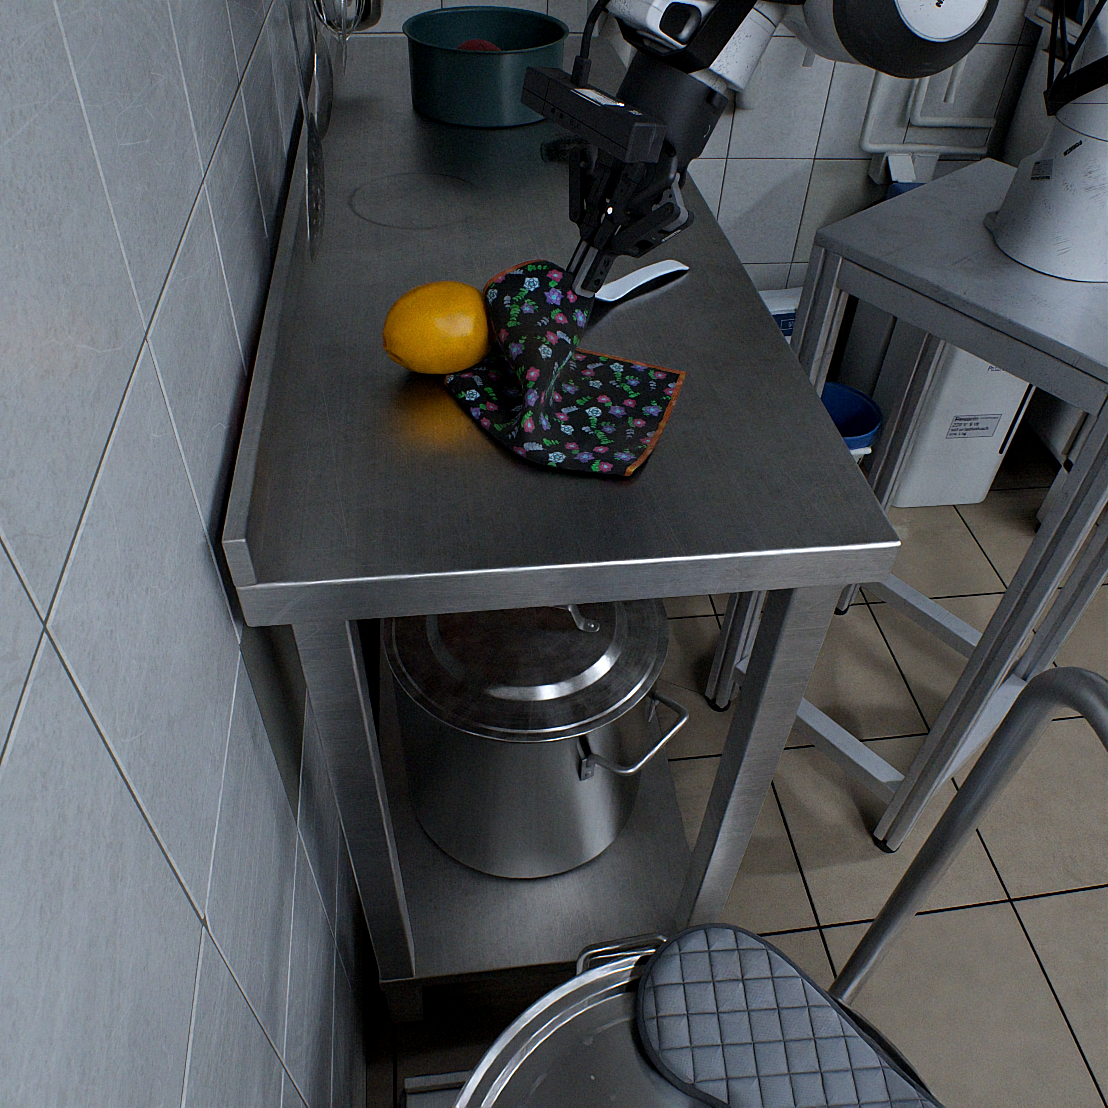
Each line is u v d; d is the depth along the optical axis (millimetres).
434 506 643
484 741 970
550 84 634
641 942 815
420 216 971
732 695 1588
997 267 978
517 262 905
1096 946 1324
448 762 1030
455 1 1702
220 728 575
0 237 311
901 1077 674
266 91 886
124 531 424
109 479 408
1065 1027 1239
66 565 357
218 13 683
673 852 1219
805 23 639
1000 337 915
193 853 496
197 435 565
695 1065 675
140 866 413
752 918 1342
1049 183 942
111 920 373
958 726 1189
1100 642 1759
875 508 661
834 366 2412
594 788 1068
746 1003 704
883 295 996
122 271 440
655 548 622
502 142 1130
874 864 1410
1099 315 914
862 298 1018
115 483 416
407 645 1036
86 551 376
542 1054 710
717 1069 673
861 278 1007
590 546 621
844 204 2096
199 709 530
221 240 661
